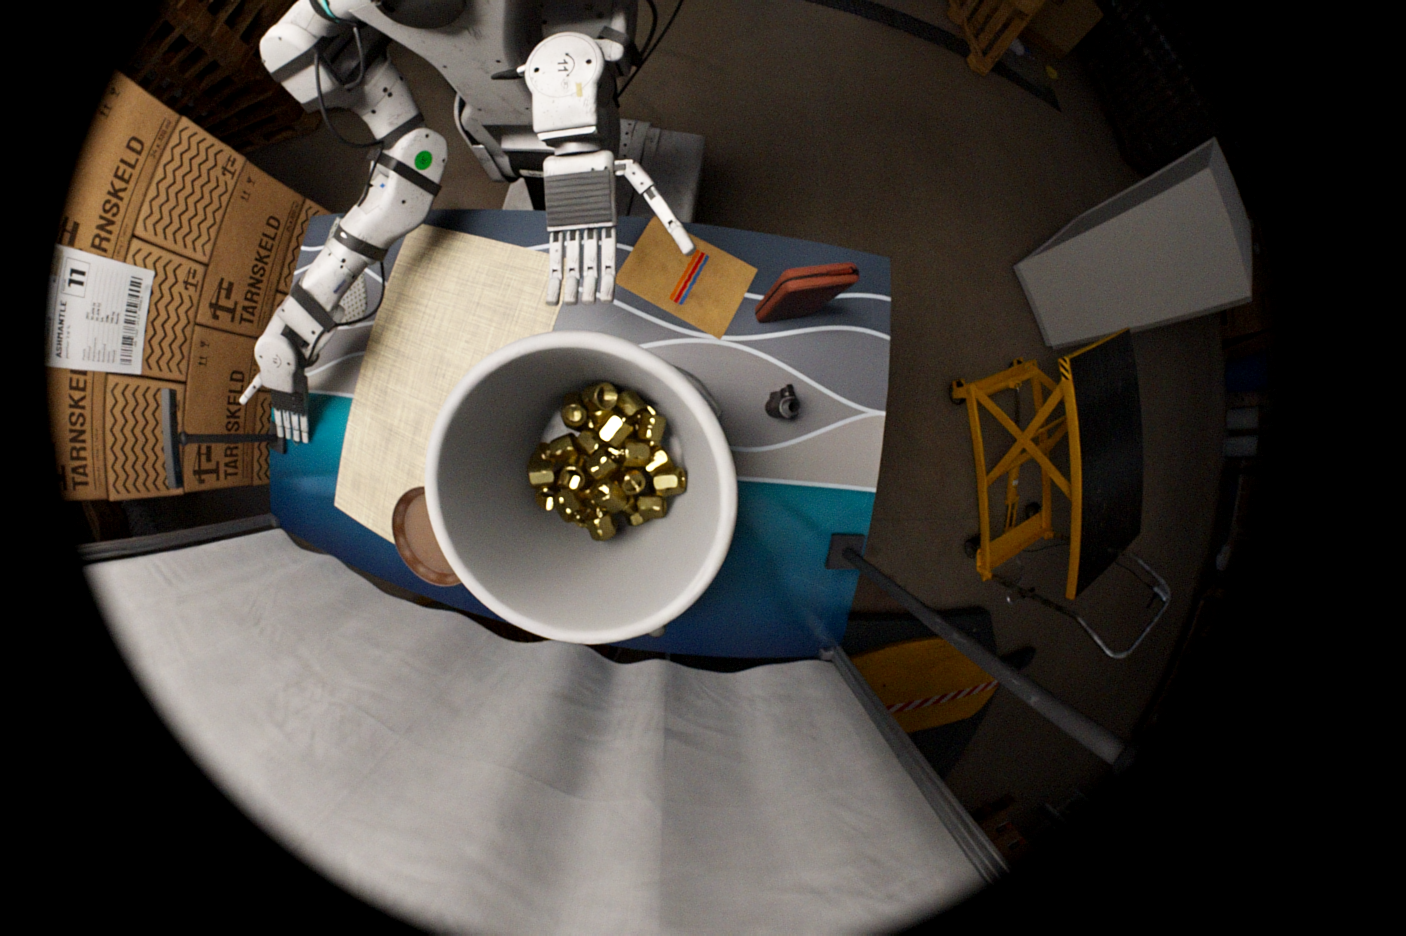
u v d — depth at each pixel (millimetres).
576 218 433
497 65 368
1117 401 693
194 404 510
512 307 654
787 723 409
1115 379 700
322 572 537
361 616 491
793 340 644
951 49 1562
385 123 429
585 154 413
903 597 389
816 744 353
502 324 651
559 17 336
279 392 524
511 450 520
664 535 513
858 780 268
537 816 219
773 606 592
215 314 561
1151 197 617
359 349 653
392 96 408
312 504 616
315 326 470
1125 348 710
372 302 663
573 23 342
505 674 478
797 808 245
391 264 671
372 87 377
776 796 274
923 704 1096
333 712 249
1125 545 633
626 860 175
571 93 351
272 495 617
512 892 110
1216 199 302
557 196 424
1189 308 537
